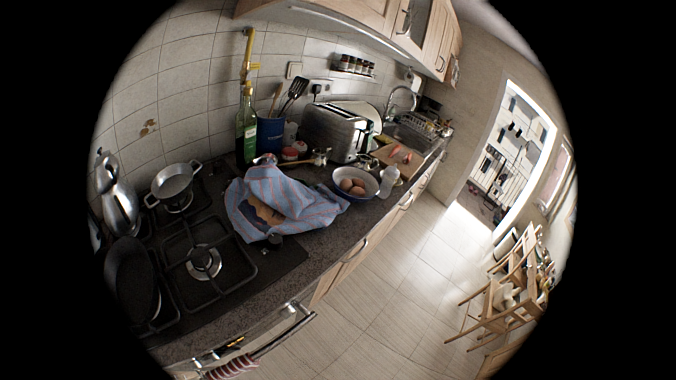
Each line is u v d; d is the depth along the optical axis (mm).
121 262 173
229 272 348
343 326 1032
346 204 570
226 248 391
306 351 841
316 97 886
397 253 1609
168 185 415
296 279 388
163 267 279
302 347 860
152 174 431
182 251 337
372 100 1282
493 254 1752
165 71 280
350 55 841
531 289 571
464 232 2013
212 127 569
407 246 1692
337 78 899
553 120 644
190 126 489
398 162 878
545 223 1106
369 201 646
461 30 1135
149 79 242
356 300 1207
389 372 741
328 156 731
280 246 425
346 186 612
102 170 134
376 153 892
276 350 800
